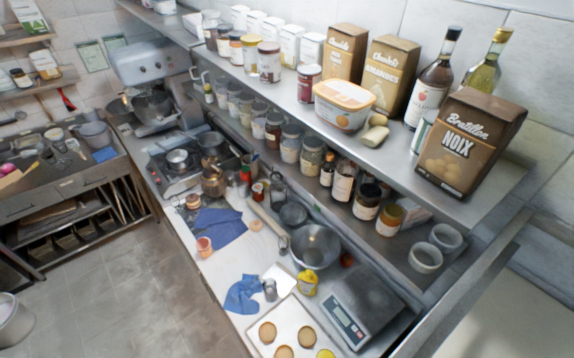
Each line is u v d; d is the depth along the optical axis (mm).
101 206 2395
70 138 2342
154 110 2015
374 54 807
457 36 645
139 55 1782
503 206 791
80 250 2441
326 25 1009
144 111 2003
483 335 671
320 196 1086
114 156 2166
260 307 1336
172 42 1901
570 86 578
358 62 883
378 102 865
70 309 2222
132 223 2622
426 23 743
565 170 645
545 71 599
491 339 665
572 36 546
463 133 553
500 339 665
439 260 853
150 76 1880
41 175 2017
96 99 2465
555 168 658
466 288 563
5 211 1915
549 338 666
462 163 579
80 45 2190
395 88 796
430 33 746
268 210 1766
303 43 1010
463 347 653
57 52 2133
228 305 1338
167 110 2093
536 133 658
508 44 628
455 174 602
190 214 1743
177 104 2147
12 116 2178
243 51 1053
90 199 2447
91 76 2349
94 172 2141
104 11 2170
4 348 2023
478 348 652
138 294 2304
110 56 1808
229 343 2039
